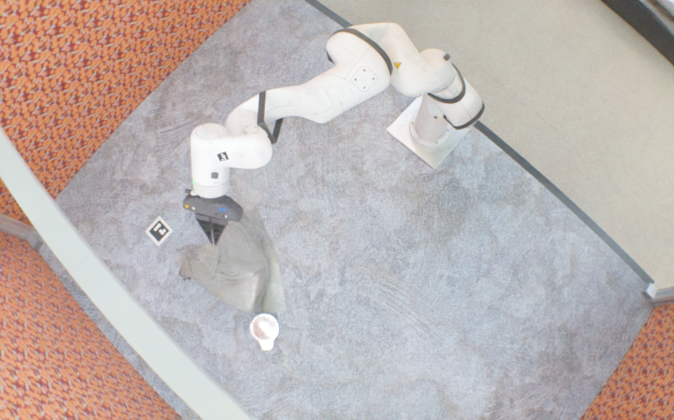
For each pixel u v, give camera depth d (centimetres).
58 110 127.9
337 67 93.9
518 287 145.7
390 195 152.4
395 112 158.5
